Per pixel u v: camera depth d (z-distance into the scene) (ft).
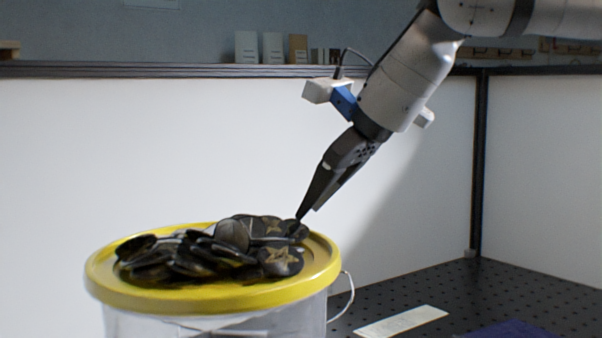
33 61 3.540
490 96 6.295
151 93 4.116
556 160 5.767
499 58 10.249
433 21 2.211
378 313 4.988
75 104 3.813
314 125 5.038
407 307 5.116
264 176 4.785
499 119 6.234
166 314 1.961
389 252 5.811
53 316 3.894
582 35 2.051
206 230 2.765
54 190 3.799
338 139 2.313
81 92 3.827
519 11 1.969
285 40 7.491
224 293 2.062
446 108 6.074
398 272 5.928
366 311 5.033
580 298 5.305
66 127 3.797
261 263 2.222
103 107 3.925
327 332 4.620
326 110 5.099
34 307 3.813
